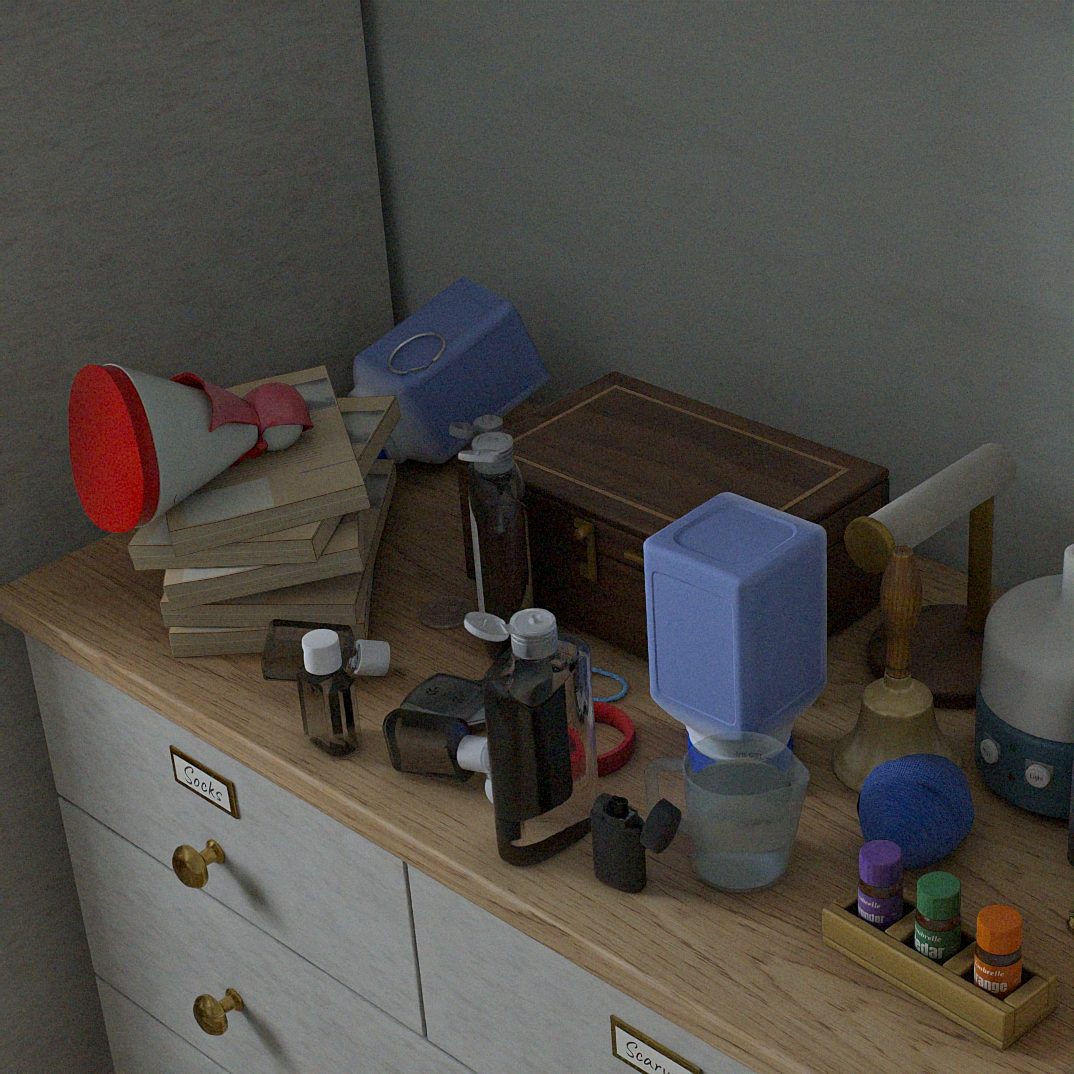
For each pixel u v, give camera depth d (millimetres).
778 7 1640
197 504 1644
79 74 1763
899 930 1320
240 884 1693
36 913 2002
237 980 1761
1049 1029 1280
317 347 2026
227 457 1641
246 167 1906
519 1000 1476
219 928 1747
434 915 1510
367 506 1636
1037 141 1527
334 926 1614
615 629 1628
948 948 1298
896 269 1658
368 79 2003
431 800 1500
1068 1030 1278
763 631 1411
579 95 1822
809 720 1549
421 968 1550
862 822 1397
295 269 1979
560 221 1897
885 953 1312
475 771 1524
